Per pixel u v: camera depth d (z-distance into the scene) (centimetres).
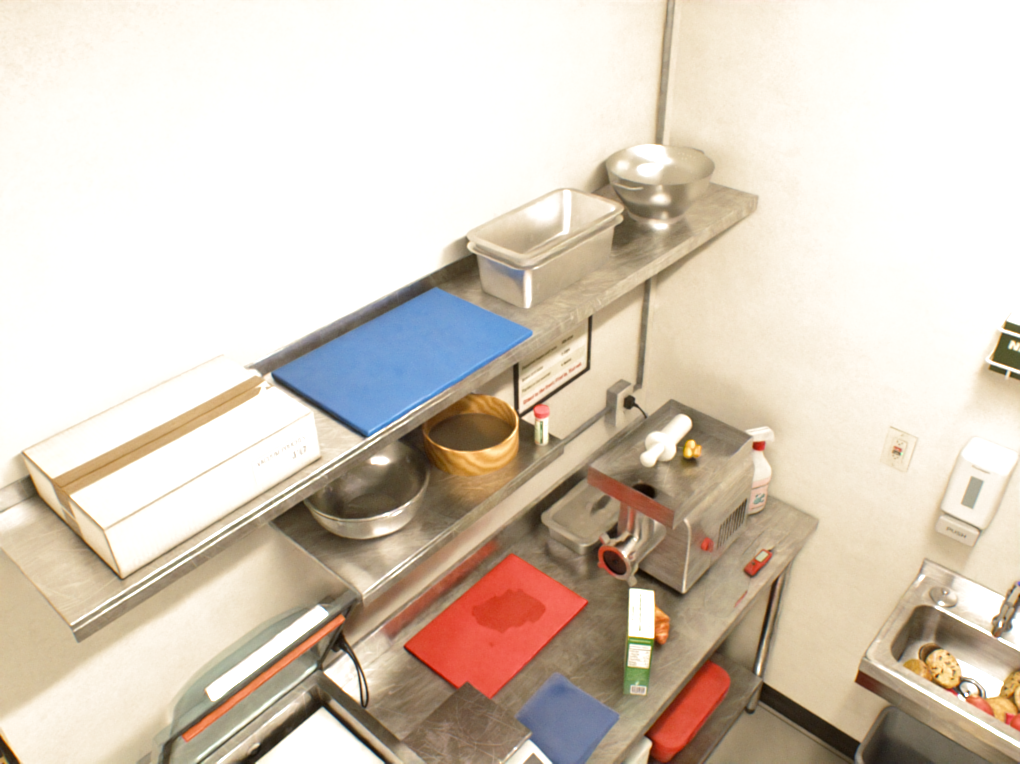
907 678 203.7
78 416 129.2
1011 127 170.9
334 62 139.6
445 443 183.2
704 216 203.1
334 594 191.4
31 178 111.7
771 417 242.6
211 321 140.5
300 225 146.7
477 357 153.6
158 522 115.0
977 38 168.1
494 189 180.7
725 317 238.1
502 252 162.8
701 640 211.7
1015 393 193.6
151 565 116.1
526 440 185.6
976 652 218.2
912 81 179.4
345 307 161.5
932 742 249.8
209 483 119.0
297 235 147.0
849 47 184.8
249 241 140.2
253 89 130.6
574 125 192.9
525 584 225.5
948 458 211.6
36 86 108.1
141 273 128.2
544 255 165.4
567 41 180.4
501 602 220.7
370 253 161.1
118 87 115.6
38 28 105.9
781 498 253.3
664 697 198.9
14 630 134.6
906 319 203.1
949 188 183.8
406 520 158.5
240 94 129.3
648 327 255.9
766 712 296.3
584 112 193.8
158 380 137.2
